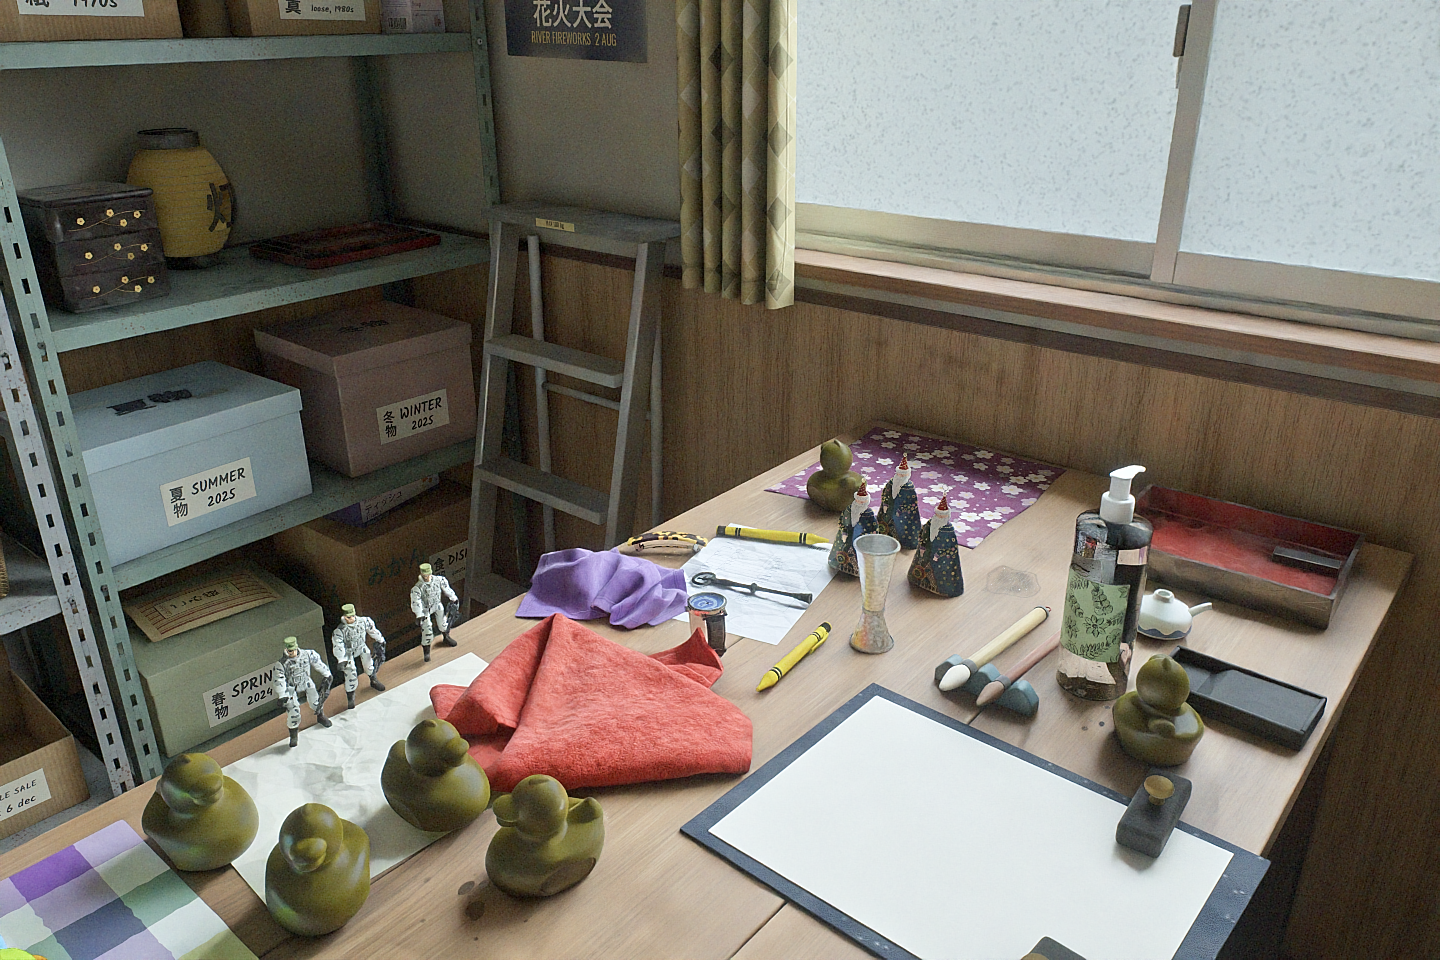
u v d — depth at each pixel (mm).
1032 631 1123
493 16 2028
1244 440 1377
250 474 1906
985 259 1632
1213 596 1179
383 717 996
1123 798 879
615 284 2032
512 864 776
